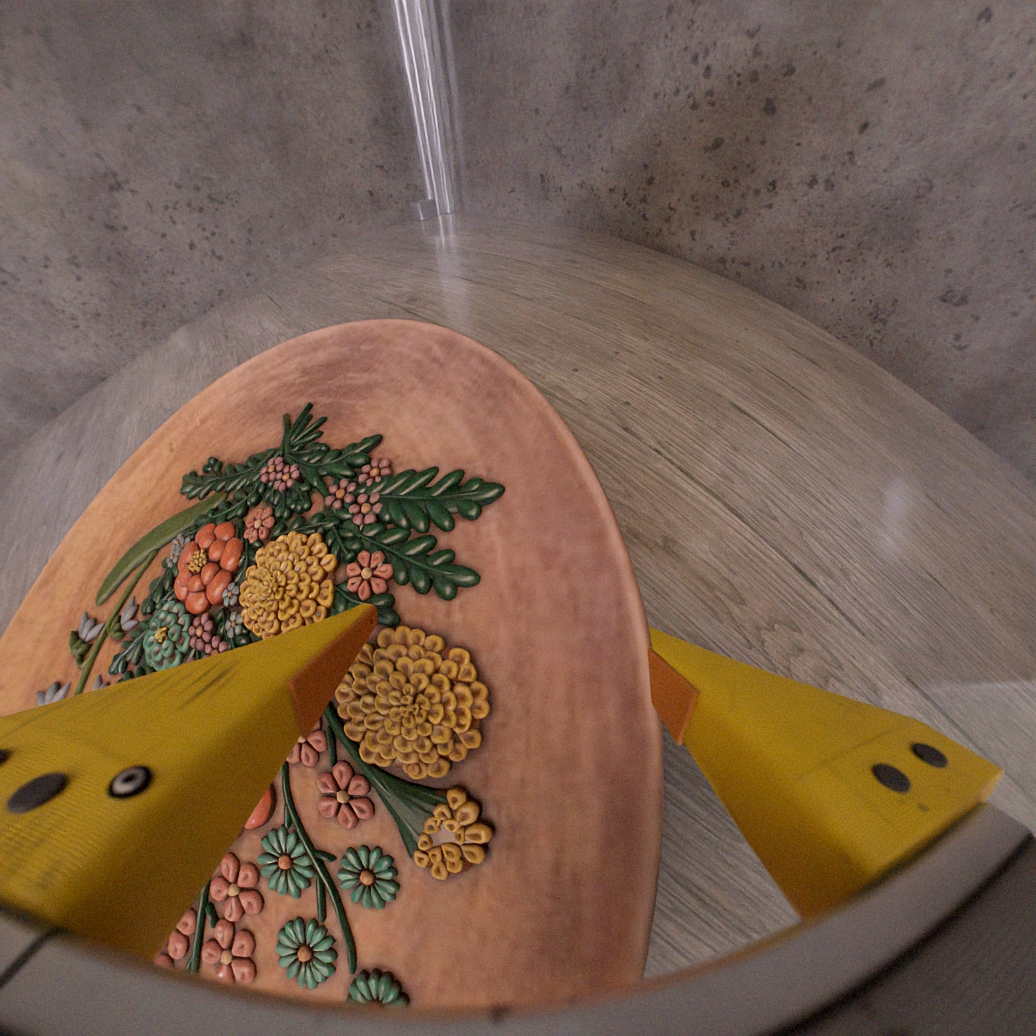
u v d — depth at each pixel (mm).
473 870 61
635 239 327
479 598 100
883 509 129
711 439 150
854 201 147
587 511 94
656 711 66
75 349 224
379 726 79
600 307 219
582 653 82
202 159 207
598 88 200
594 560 89
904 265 149
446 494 117
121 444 180
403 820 67
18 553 125
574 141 264
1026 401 125
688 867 67
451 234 366
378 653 90
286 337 229
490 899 56
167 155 181
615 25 147
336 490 122
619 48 161
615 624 80
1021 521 122
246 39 150
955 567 109
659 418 156
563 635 86
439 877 58
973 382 152
